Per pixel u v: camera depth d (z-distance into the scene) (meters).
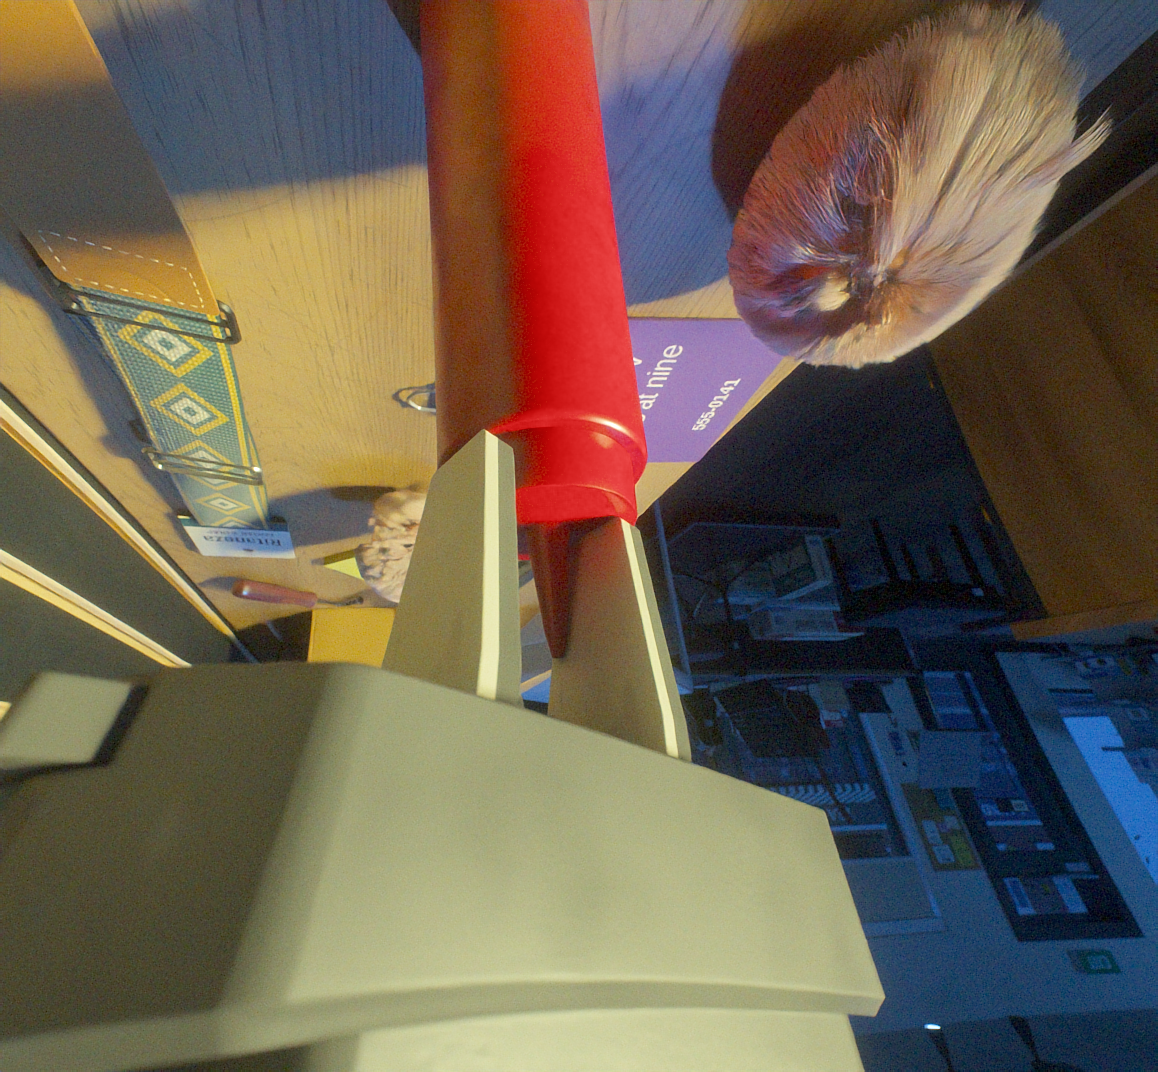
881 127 0.182
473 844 0.051
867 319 0.212
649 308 0.303
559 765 0.061
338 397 0.351
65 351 0.313
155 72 0.206
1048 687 6.642
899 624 2.878
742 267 0.227
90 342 0.300
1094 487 1.135
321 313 0.291
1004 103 0.180
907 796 5.494
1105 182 1.215
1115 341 1.131
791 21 0.205
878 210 0.194
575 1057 0.053
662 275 0.285
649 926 0.061
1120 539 1.102
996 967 5.151
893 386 1.762
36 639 0.375
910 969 4.917
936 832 5.443
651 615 0.114
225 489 0.414
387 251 0.261
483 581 0.083
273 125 0.218
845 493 2.460
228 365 0.303
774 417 1.842
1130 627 1.096
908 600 2.582
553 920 0.054
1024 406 1.239
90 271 0.252
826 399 1.782
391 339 0.309
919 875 5.287
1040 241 1.291
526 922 0.052
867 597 2.702
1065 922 5.502
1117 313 1.134
